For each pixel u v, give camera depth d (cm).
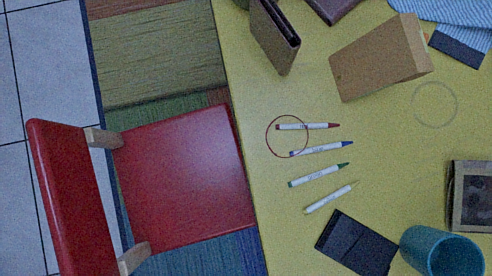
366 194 42.7
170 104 94.1
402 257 42.1
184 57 95.1
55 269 91.5
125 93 94.4
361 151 43.1
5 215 92.6
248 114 43.5
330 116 43.4
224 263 91.0
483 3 42.6
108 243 50.0
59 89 95.0
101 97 94.4
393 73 35.6
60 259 39.3
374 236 41.3
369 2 44.5
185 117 65.4
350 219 41.6
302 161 43.0
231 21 44.3
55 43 96.0
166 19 95.9
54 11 96.7
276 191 42.8
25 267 91.6
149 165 64.8
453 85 43.7
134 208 64.2
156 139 65.1
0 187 93.1
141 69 94.9
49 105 94.7
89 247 44.4
